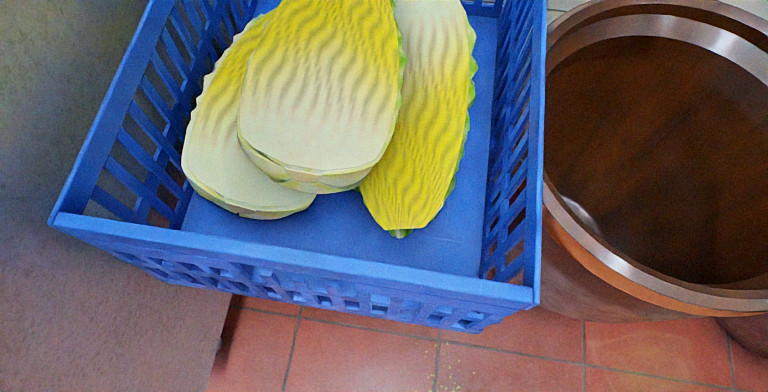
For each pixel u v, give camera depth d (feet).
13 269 1.112
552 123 2.756
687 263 2.463
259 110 1.343
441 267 1.694
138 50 1.322
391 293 1.179
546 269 1.967
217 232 1.746
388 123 1.395
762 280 1.657
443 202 1.506
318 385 2.936
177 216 1.707
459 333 3.059
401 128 1.629
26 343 1.188
